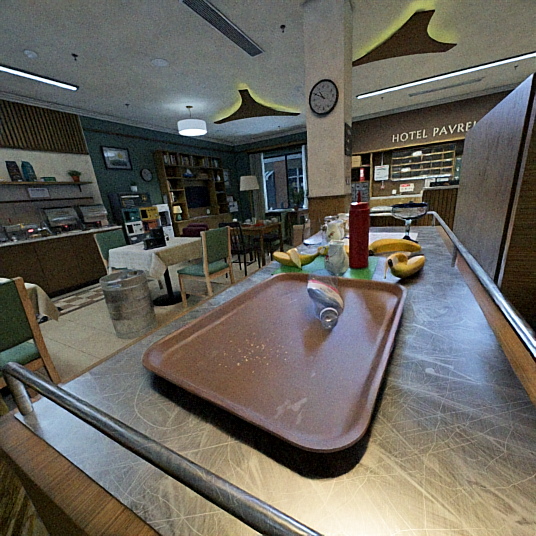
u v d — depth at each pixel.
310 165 2.840
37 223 4.086
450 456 0.216
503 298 0.321
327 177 2.795
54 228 4.288
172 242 3.169
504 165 0.485
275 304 0.532
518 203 0.413
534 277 0.432
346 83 2.548
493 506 0.181
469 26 3.023
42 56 2.878
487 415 0.249
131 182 5.431
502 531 0.168
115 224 4.611
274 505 0.192
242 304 0.541
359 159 6.472
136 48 2.883
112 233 3.530
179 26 2.583
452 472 0.204
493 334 0.375
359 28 2.876
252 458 0.228
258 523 0.124
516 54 3.849
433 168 5.940
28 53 2.762
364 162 6.797
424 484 0.197
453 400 0.269
